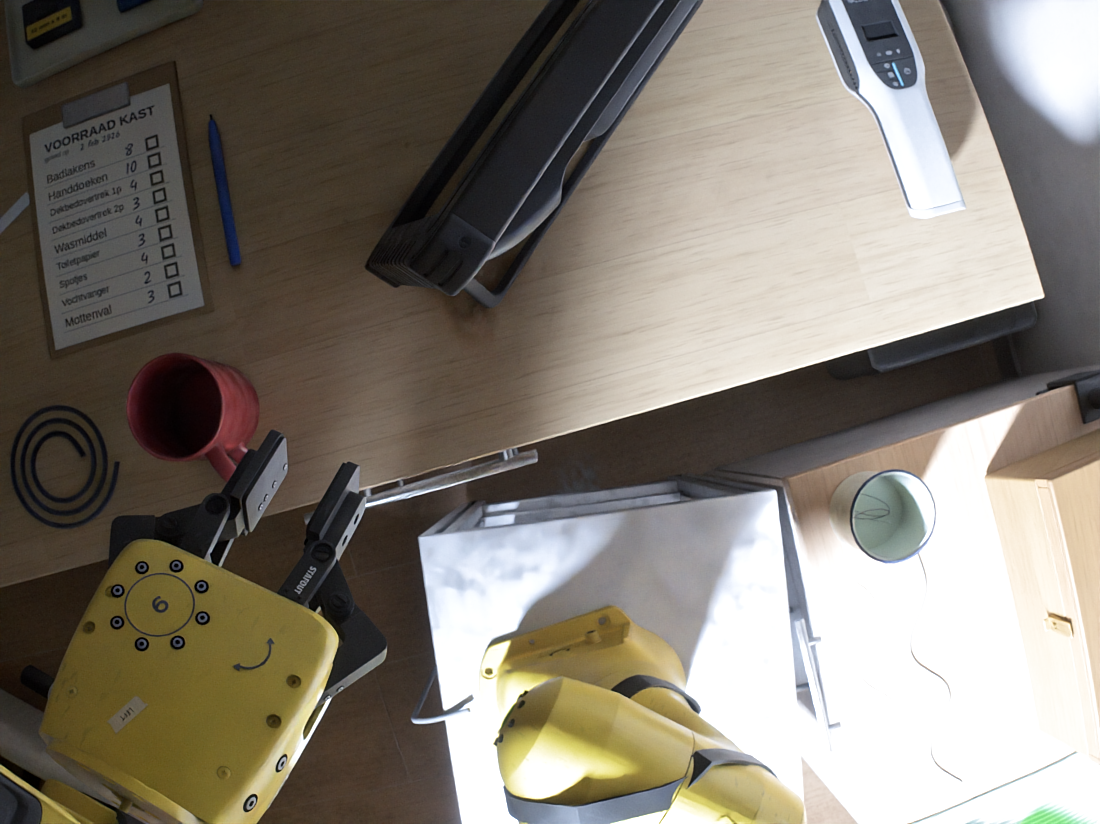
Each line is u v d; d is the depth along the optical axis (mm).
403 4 800
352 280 791
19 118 796
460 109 796
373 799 1663
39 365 788
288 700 345
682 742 685
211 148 786
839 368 1616
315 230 792
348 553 1679
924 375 1692
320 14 799
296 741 350
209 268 791
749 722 1039
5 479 784
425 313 790
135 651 340
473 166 532
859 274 792
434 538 1045
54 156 789
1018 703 928
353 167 794
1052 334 1473
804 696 1235
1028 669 922
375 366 789
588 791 652
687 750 679
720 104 797
